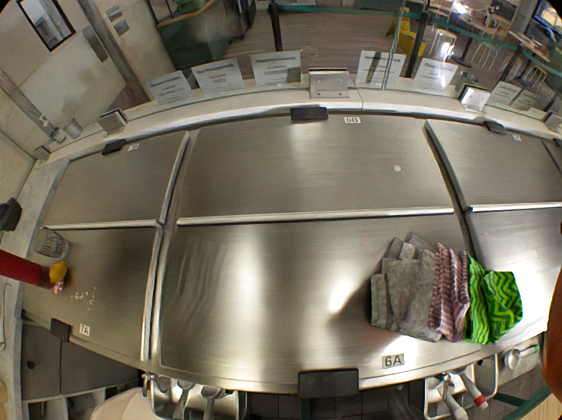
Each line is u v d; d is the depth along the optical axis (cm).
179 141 58.2
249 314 36.6
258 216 44.1
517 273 31.1
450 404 28.7
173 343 35.0
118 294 40.1
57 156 69.2
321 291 37.0
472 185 42.0
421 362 28.7
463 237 39.7
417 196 42.6
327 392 28.3
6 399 21.8
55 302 40.2
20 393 26.9
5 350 31.2
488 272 31.8
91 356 68.8
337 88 56.8
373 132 51.7
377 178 45.6
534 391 58.8
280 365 32.1
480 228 37.3
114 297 39.9
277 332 34.7
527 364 28.6
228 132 56.8
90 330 36.6
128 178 54.9
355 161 48.1
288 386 32.4
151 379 35.7
